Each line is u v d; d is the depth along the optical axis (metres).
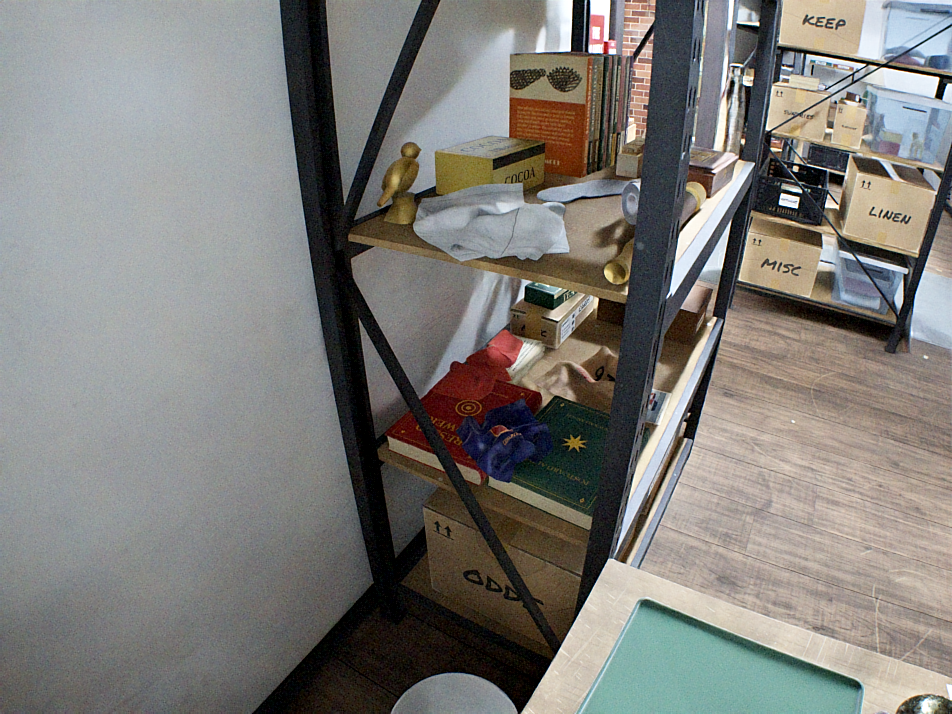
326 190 0.913
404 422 1.237
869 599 1.458
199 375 0.843
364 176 0.819
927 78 4.895
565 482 1.075
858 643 1.339
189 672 0.958
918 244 2.418
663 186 0.577
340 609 1.394
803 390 2.395
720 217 1.007
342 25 0.871
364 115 0.992
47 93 0.515
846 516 1.753
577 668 0.553
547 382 1.426
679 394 1.383
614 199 1.091
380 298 1.198
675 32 0.491
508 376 1.394
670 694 0.515
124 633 0.804
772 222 3.044
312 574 1.248
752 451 2.069
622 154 1.227
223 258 0.824
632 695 0.518
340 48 0.887
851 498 1.822
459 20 1.136
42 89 0.508
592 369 1.466
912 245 2.438
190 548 0.907
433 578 1.459
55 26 0.494
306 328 1.029
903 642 1.314
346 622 1.425
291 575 1.180
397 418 1.390
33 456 0.619
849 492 1.848
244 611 1.069
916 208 2.347
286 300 0.966
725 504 1.847
